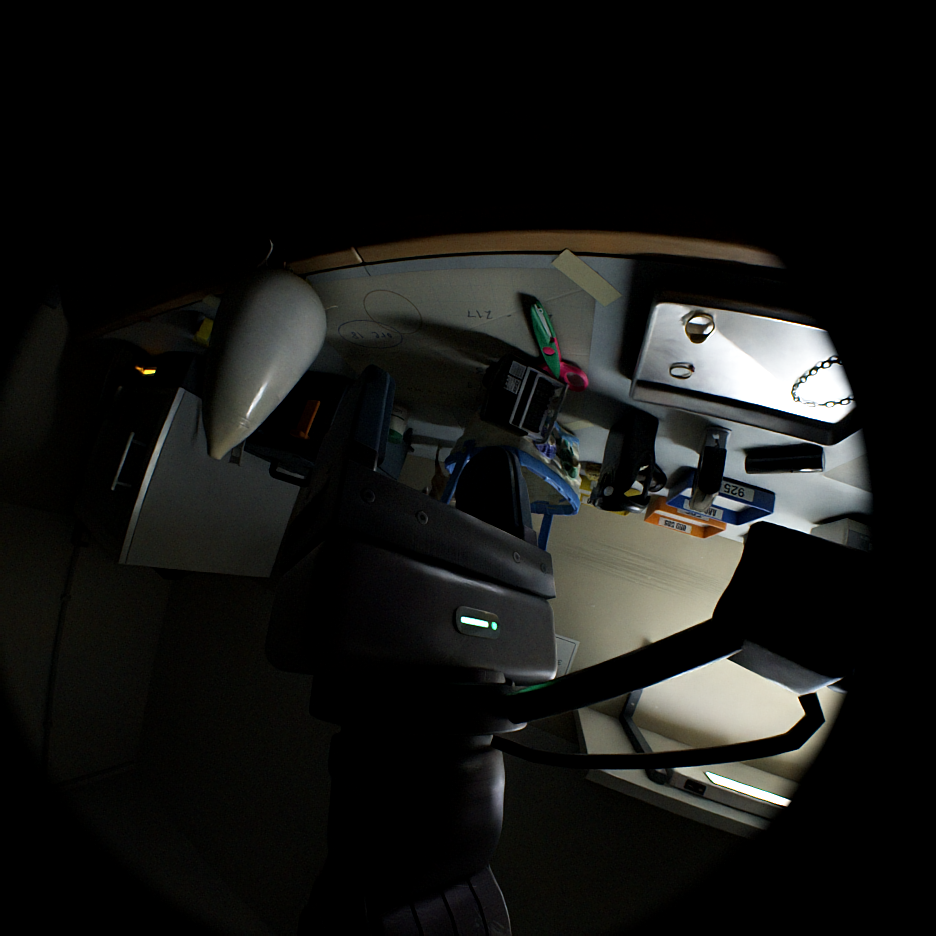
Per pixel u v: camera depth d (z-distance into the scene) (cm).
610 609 68.2
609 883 55.6
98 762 108.8
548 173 69.6
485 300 27.6
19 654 79.2
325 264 28.6
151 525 64.8
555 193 74.7
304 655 6.8
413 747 7.6
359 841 6.9
